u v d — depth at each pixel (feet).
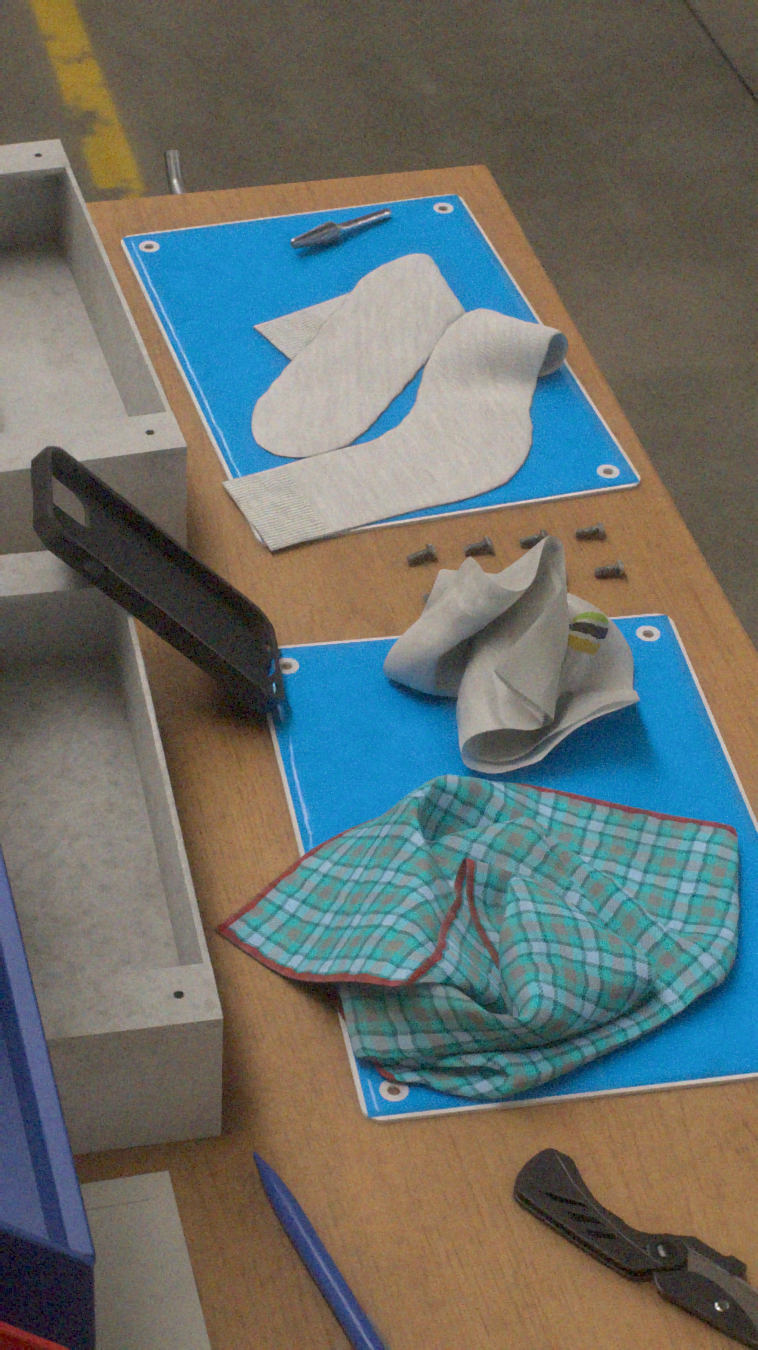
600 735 4.376
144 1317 3.519
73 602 4.366
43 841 4.125
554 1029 3.791
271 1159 3.720
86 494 4.335
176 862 3.863
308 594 4.617
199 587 4.447
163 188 11.064
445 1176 3.712
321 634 4.541
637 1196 3.701
